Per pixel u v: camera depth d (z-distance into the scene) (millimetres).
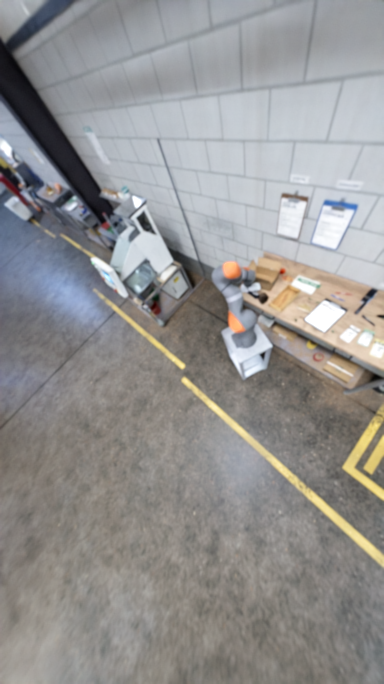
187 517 2050
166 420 2548
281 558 1732
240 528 1895
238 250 2178
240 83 1045
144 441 2514
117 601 1925
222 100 1159
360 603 1512
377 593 1509
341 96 856
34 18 1552
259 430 2199
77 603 2008
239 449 2176
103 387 3050
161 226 2947
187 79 1193
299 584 1640
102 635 1852
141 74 1354
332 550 1667
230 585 1752
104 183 3073
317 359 2109
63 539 2299
